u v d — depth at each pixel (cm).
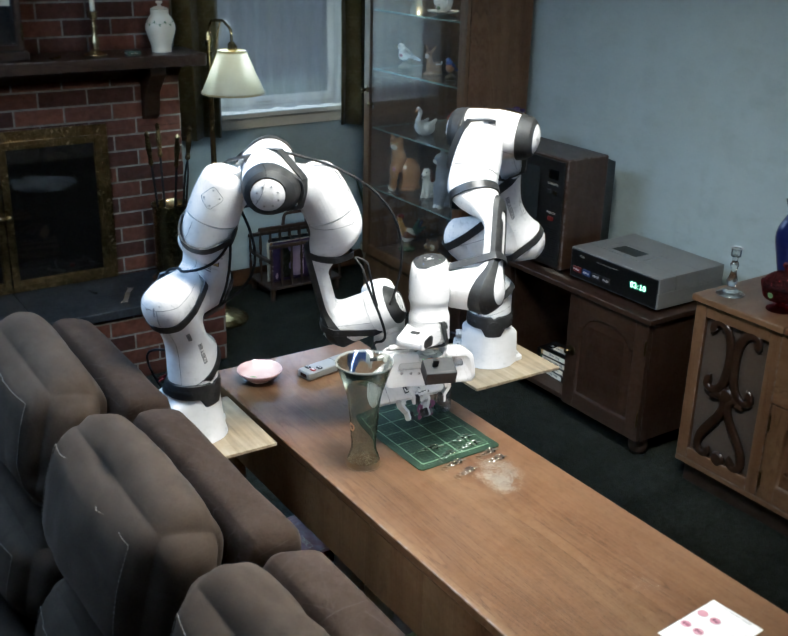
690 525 333.4
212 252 205.7
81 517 163.5
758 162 363.7
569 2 427.8
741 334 326.4
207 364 218.5
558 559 187.2
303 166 203.4
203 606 135.0
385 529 195.3
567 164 379.9
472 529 195.9
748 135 365.2
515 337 267.2
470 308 215.8
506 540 192.6
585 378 386.9
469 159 220.2
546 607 174.0
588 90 428.0
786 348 311.3
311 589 143.0
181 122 487.2
